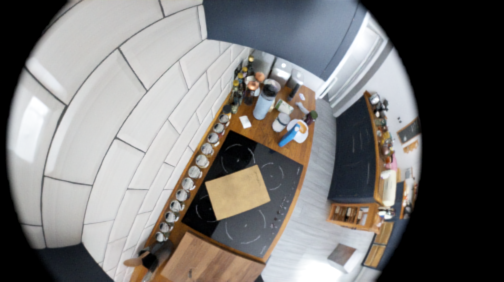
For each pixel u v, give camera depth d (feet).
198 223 1.872
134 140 0.706
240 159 2.163
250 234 1.751
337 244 3.206
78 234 0.342
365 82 2.311
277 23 0.455
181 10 0.425
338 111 5.058
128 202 0.845
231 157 2.185
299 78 2.275
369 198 1.760
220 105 2.062
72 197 0.330
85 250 0.332
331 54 0.404
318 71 0.589
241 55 1.774
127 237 0.951
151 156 0.952
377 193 1.390
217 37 0.770
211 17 0.595
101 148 0.480
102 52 0.259
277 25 0.469
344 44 0.266
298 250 3.643
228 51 1.281
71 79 0.196
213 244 1.666
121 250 0.857
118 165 0.640
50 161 0.197
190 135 1.507
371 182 1.872
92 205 0.479
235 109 2.295
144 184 0.998
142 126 0.722
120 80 0.425
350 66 3.201
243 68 1.822
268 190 1.961
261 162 2.119
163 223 1.637
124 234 0.876
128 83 0.477
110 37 0.243
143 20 0.308
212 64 1.150
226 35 0.722
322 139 5.164
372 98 2.190
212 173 2.122
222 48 1.119
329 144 5.043
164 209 1.682
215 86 1.500
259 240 1.699
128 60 0.405
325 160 4.817
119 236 0.799
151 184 1.133
